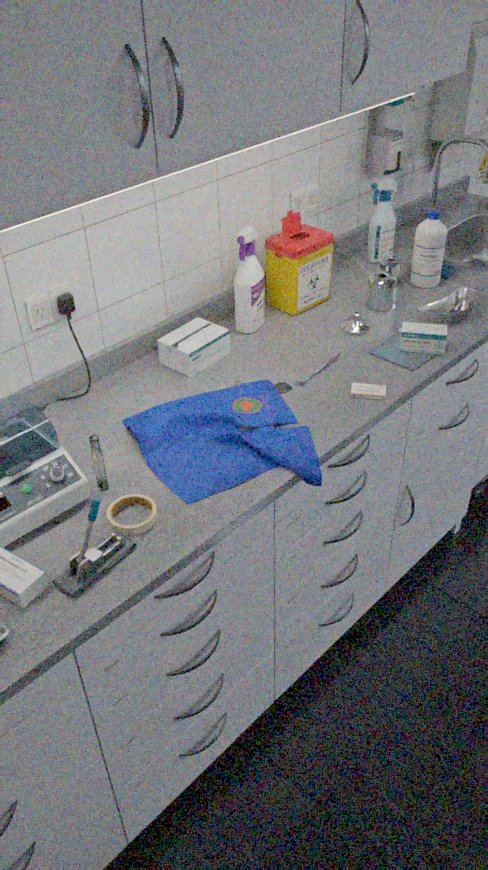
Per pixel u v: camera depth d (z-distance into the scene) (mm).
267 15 1258
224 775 1872
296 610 1782
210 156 1346
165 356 1756
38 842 1368
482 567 2407
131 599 1207
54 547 1297
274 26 1280
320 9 1343
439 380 1831
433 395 1843
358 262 2218
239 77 1270
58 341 1626
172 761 1634
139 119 1157
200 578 1334
